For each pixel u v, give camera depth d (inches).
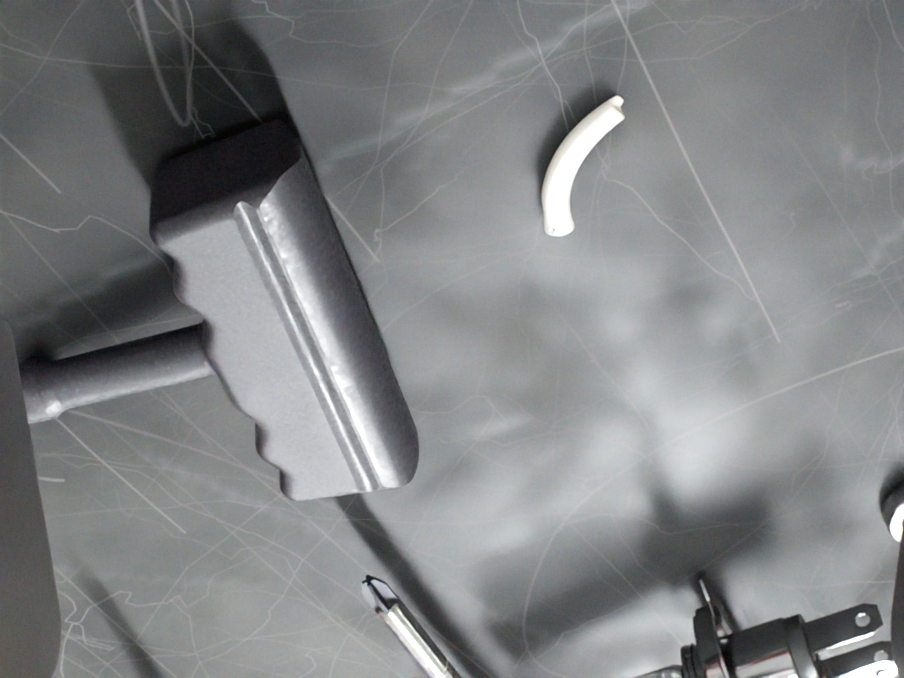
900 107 12.16
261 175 10.77
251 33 10.83
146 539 13.98
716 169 12.27
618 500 14.66
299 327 11.55
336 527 14.28
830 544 15.62
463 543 14.71
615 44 11.36
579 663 16.25
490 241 12.38
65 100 10.94
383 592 14.01
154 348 11.99
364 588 13.93
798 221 12.76
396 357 13.03
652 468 14.45
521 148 11.83
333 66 11.11
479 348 13.11
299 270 11.16
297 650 15.36
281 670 15.53
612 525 14.89
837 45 11.68
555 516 14.67
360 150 11.61
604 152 11.98
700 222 12.60
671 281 12.96
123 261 11.93
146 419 13.04
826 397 14.19
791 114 12.03
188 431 13.20
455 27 11.06
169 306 12.29
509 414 13.68
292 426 12.19
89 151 11.24
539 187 12.10
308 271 11.21
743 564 15.60
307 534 14.28
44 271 11.87
